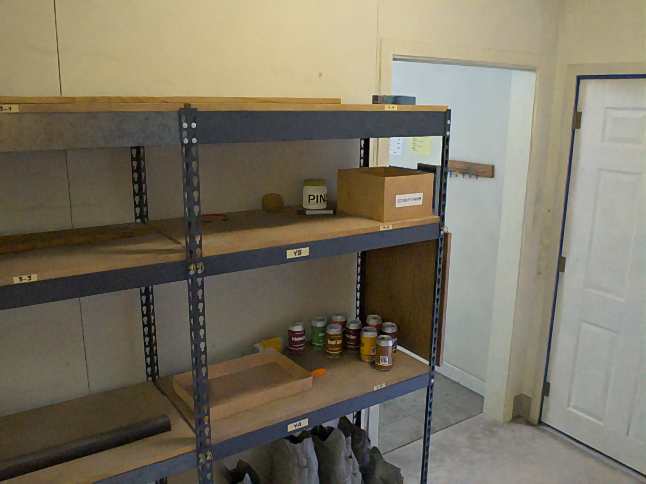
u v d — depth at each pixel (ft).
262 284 7.380
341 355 7.298
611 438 9.790
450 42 8.307
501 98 10.809
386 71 7.719
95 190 5.986
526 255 10.321
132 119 4.411
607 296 9.566
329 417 6.211
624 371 9.453
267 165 7.062
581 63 9.360
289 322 7.743
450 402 11.854
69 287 4.407
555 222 10.128
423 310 7.173
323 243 5.679
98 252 4.869
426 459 7.342
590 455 10.024
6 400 5.906
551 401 10.771
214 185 6.728
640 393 9.271
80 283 4.448
